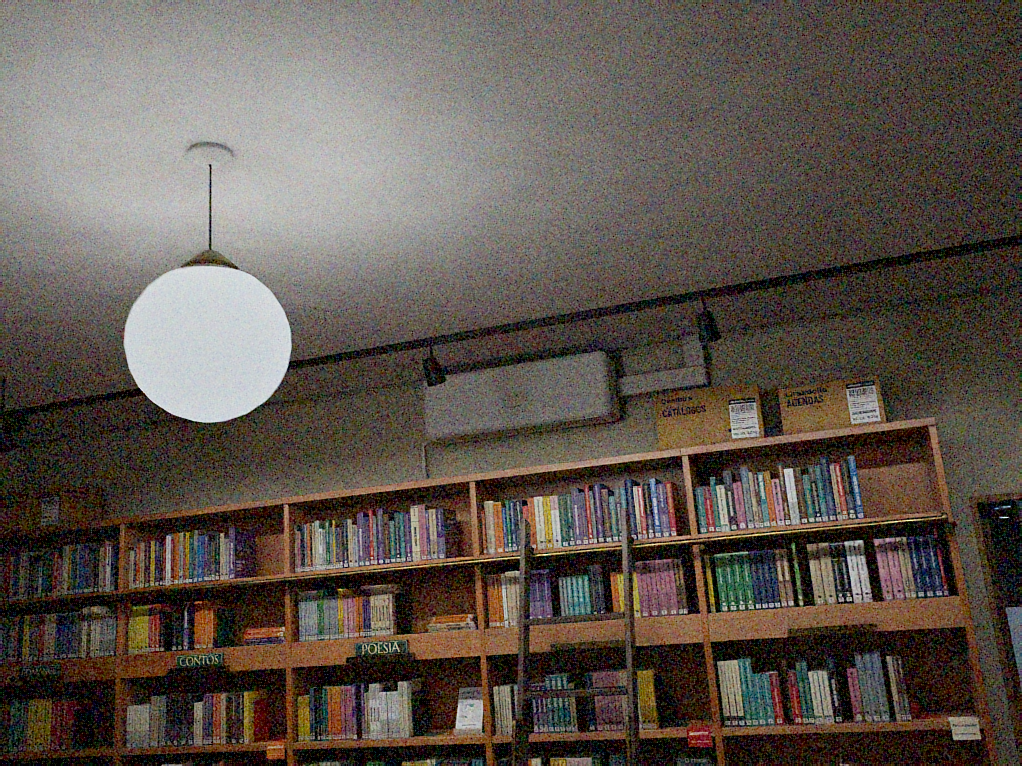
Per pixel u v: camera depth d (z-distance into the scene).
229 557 4.177
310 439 4.470
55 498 4.528
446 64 1.847
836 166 2.437
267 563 4.397
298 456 4.473
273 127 2.031
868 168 2.464
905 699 3.196
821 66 1.960
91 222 2.426
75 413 4.453
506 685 3.688
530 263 2.958
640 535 3.603
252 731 3.998
